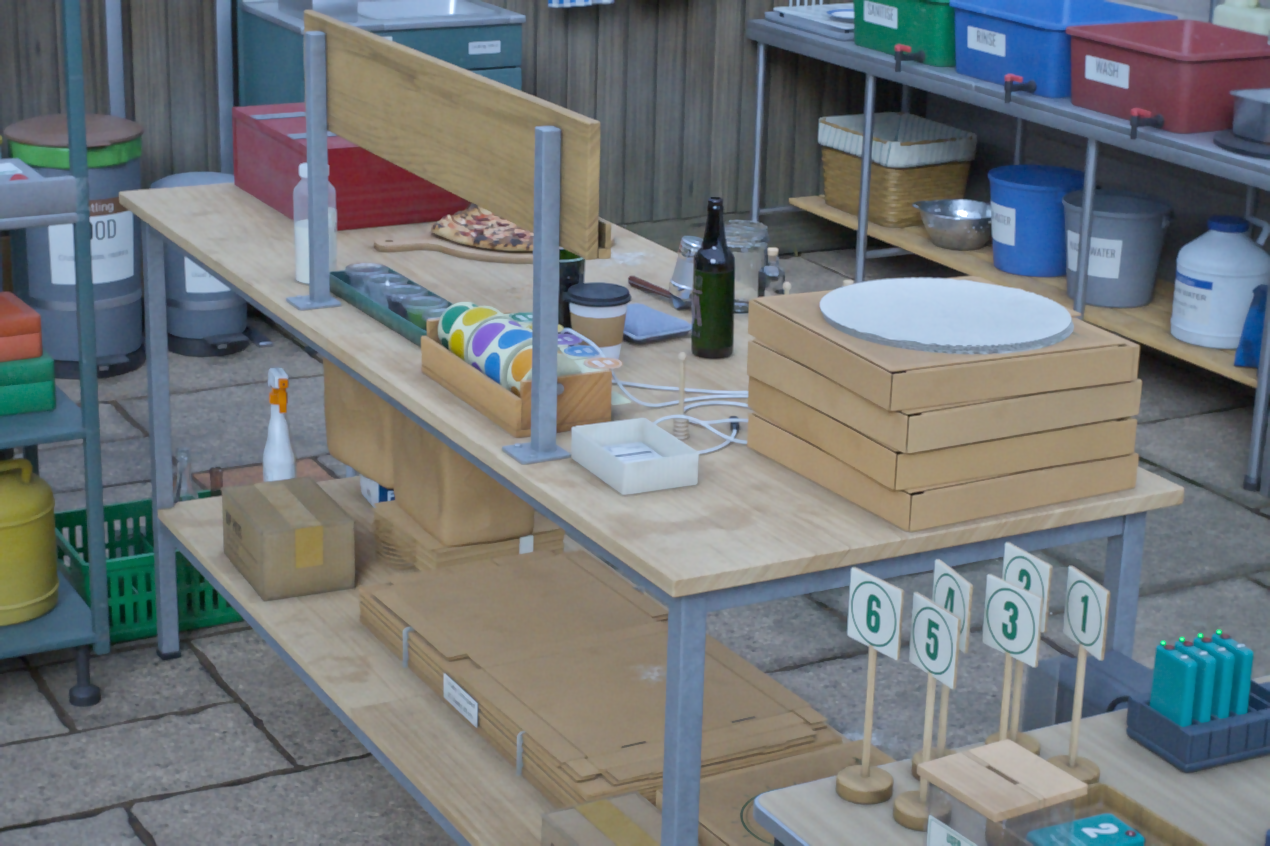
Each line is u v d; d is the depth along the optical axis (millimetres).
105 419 5732
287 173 3976
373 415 4240
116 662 4379
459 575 3850
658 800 3091
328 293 3481
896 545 2621
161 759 4005
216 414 5789
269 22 6184
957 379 2628
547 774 3249
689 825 2632
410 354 3250
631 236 3936
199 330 6229
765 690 3455
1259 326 5651
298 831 3777
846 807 2287
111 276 5983
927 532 2643
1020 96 5980
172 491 4301
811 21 7072
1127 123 5663
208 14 6343
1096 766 2348
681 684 2570
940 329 2722
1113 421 2755
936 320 2756
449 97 3011
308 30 3423
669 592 2500
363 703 3533
